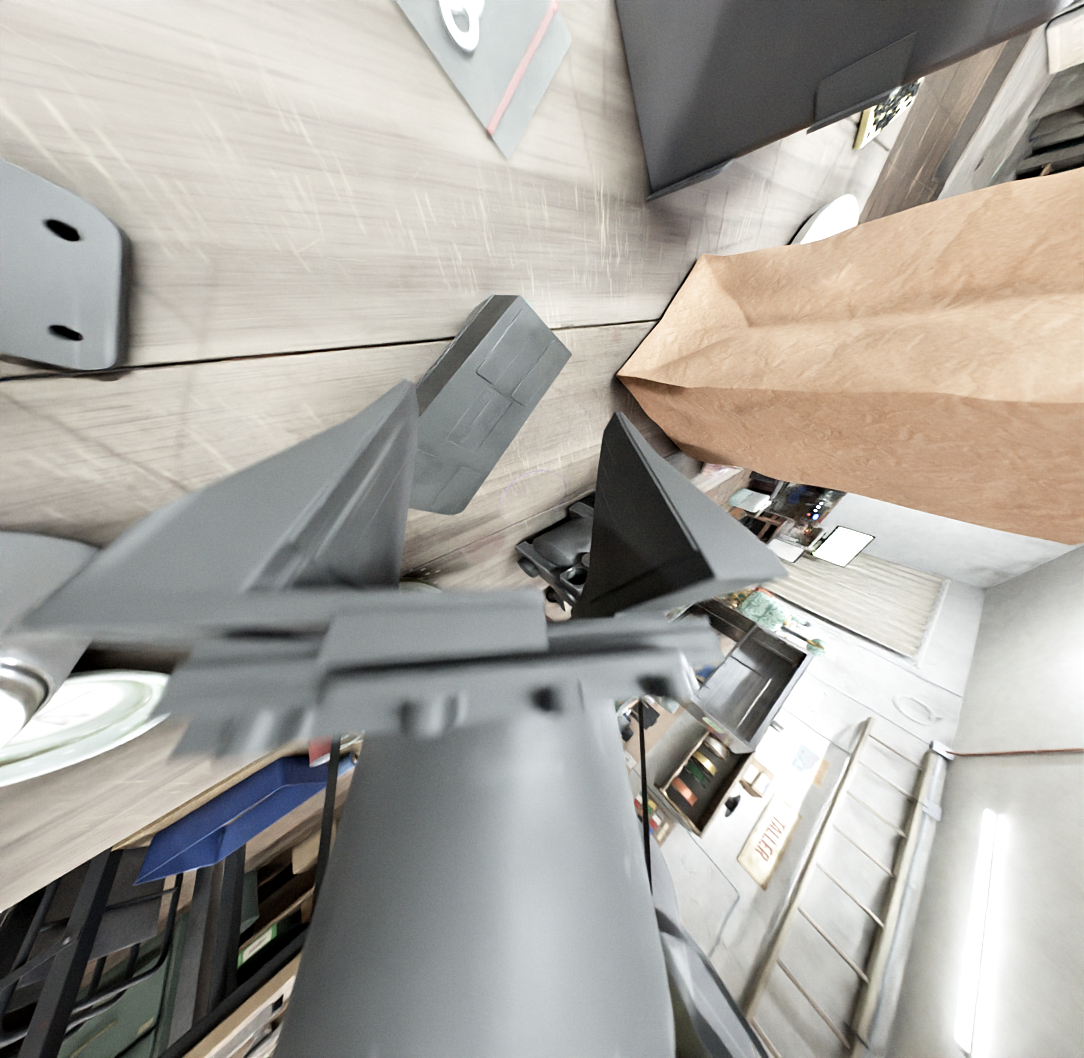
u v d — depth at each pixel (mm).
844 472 280
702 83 148
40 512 123
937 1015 1288
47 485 120
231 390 136
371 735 54
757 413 222
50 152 87
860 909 1649
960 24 105
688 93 153
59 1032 616
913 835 1810
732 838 1911
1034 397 121
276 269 125
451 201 145
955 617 3091
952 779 2021
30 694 90
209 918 954
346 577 61
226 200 109
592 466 338
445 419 143
